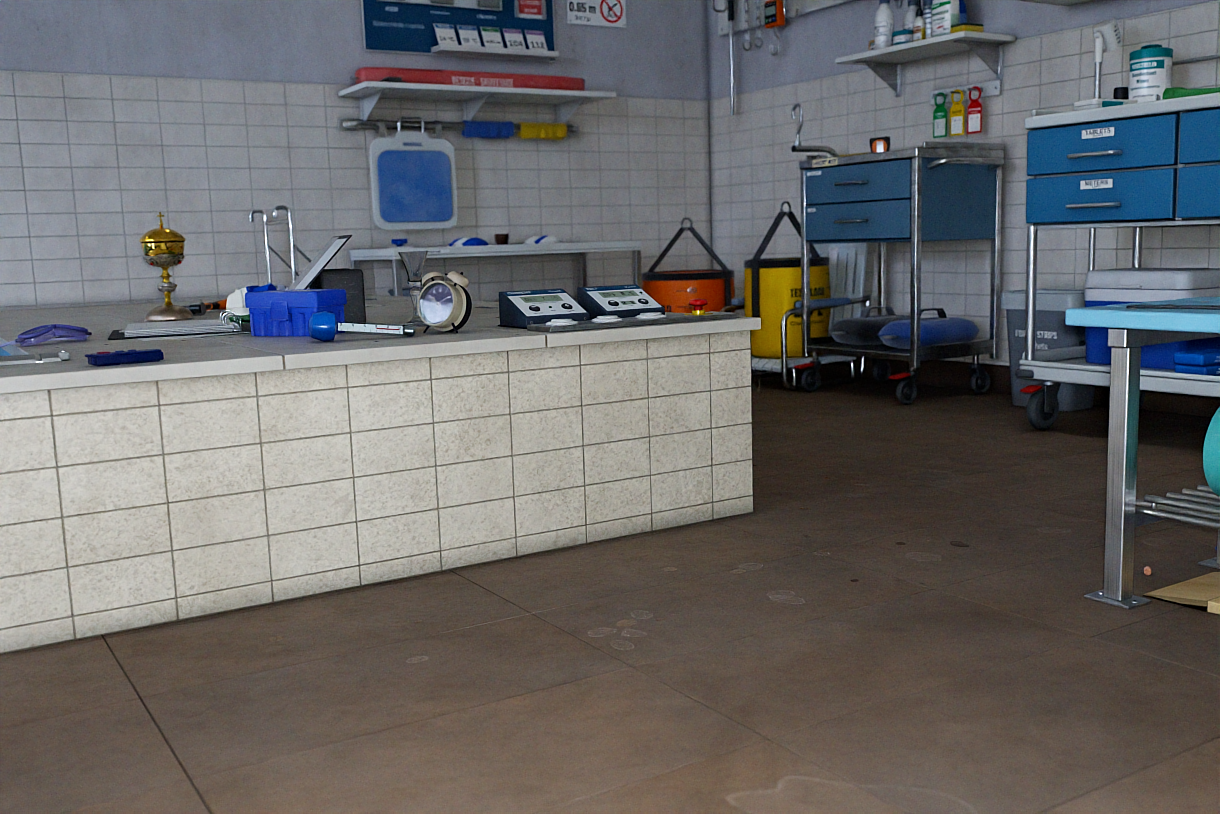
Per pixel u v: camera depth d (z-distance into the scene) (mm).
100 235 4181
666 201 5437
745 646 1705
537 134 4974
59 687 1630
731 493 2490
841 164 4169
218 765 1366
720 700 1509
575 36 5098
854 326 4321
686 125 5449
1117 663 1592
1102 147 3149
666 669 1624
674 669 1623
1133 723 1399
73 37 4068
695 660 1655
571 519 2286
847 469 2959
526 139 5023
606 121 5221
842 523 2410
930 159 3909
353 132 4622
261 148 4442
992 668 1592
